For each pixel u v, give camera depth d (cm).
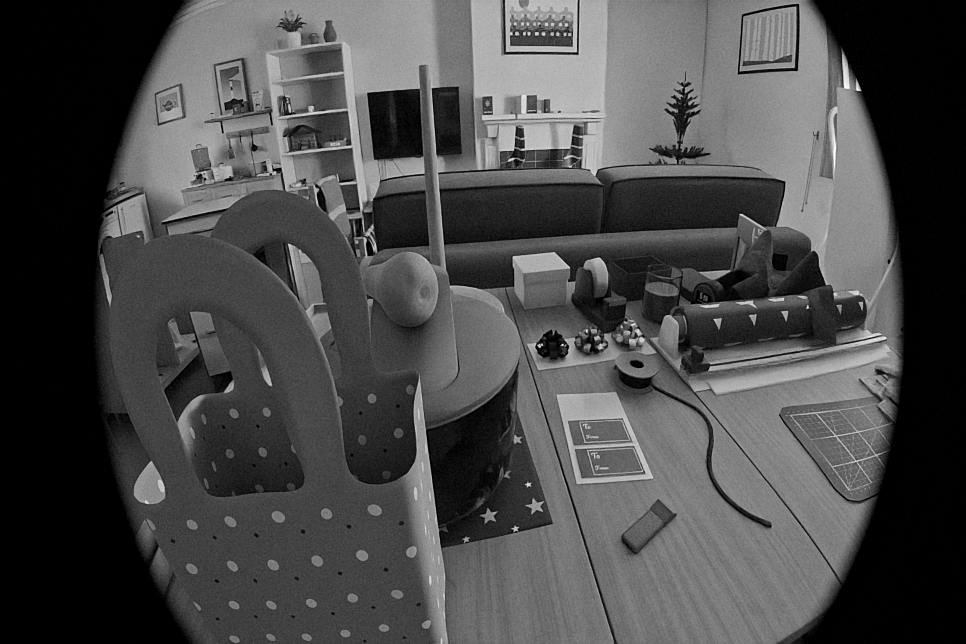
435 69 365.6
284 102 340.4
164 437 15.8
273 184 341.6
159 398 15.0
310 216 22.5
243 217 21.9
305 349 15.7
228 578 19.7
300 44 326.2
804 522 36.4
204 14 310.6
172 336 202.3
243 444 27.2
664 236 111.0
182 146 352.6
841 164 175.9
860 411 49.6
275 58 331.8
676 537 37.2
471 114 385.1
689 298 86.3
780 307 65.5
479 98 353.8
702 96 401.4
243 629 21.5
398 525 19.9
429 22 349.4
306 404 16.6
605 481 44.0
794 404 53.3
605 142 411.6
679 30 376.5
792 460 44.1
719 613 30.2
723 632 28.7
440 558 32.1
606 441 49.5
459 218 111.7
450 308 43.4
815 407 51.9
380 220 109.3
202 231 144.8
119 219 316.2
